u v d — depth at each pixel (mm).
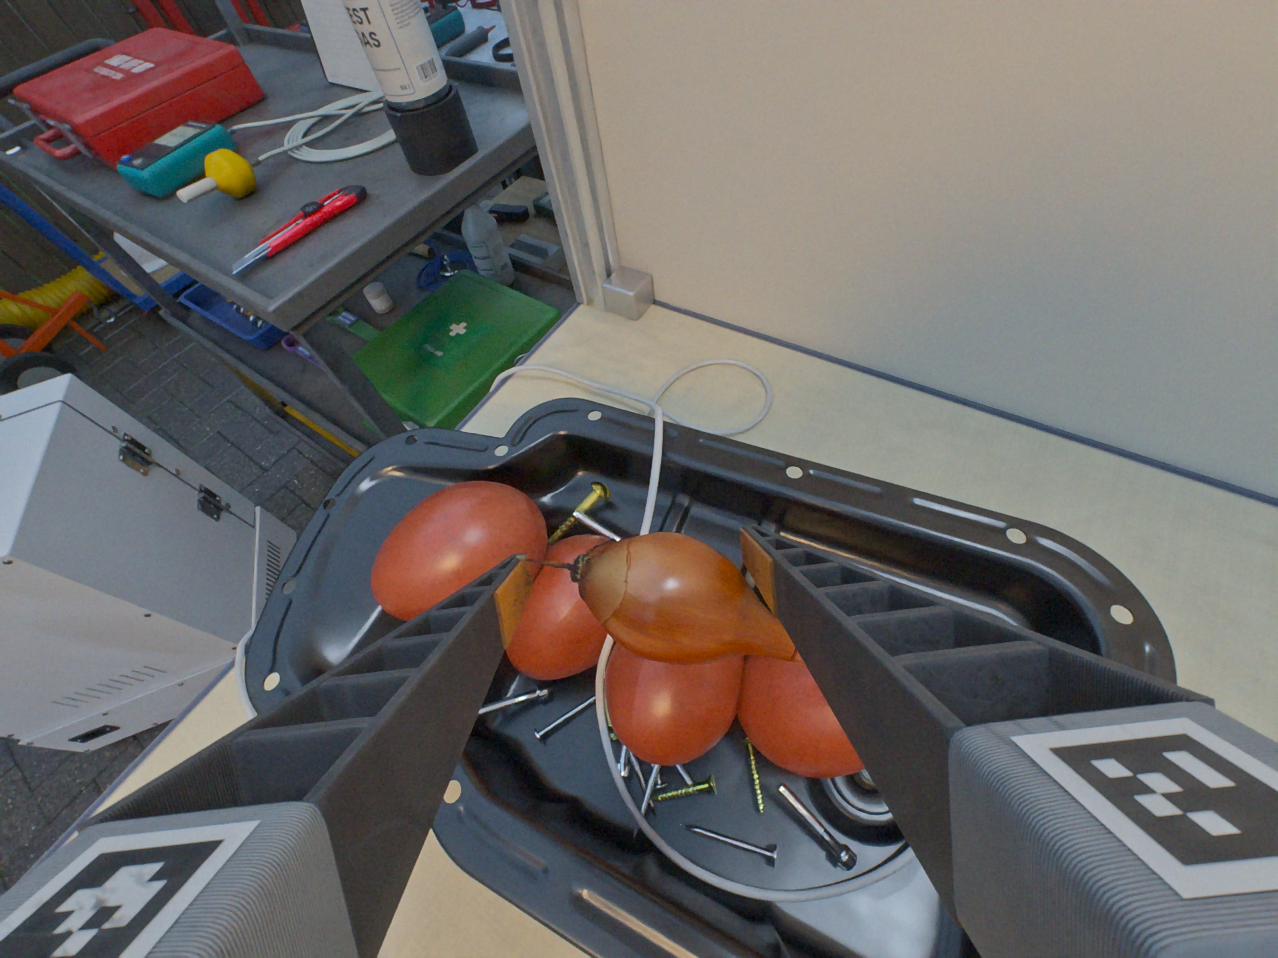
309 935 53
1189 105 196
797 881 222
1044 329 283
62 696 1002
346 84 877
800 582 105
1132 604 193
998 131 232
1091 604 195
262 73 978
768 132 287
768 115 280
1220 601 259
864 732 80
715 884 221
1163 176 214
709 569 140
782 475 242
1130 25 190
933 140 248
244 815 56
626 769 245
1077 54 202
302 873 53
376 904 65
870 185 278
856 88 250
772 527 256
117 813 60
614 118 332
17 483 796
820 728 196
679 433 263
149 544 955
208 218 696
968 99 230
